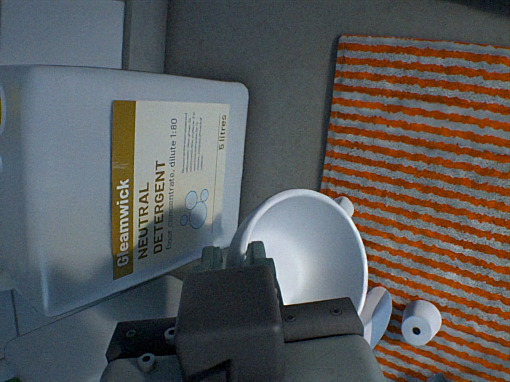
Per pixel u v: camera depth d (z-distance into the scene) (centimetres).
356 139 36.6
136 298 47.6
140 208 32.5
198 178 37.8
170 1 48.4
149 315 44.3
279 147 42.3
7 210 28.0
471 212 31.3
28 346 36.0
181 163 35.4
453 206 32.2
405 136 33.8
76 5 40.2
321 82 38.2
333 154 38.2
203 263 20.6
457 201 31.9
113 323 41.8
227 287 12.4
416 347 35.9
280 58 40.4
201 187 38.5
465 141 30.8
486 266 31.1
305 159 40.6
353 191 37.6
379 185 35.9
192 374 10.9
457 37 30.1
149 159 32.1
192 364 10.7
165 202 34.8
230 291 12.2
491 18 28.2
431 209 33.4
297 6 38.3
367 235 37.4
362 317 30.9
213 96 37.7
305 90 39.4
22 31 36.0
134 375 11.9
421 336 33.0
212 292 12.2
